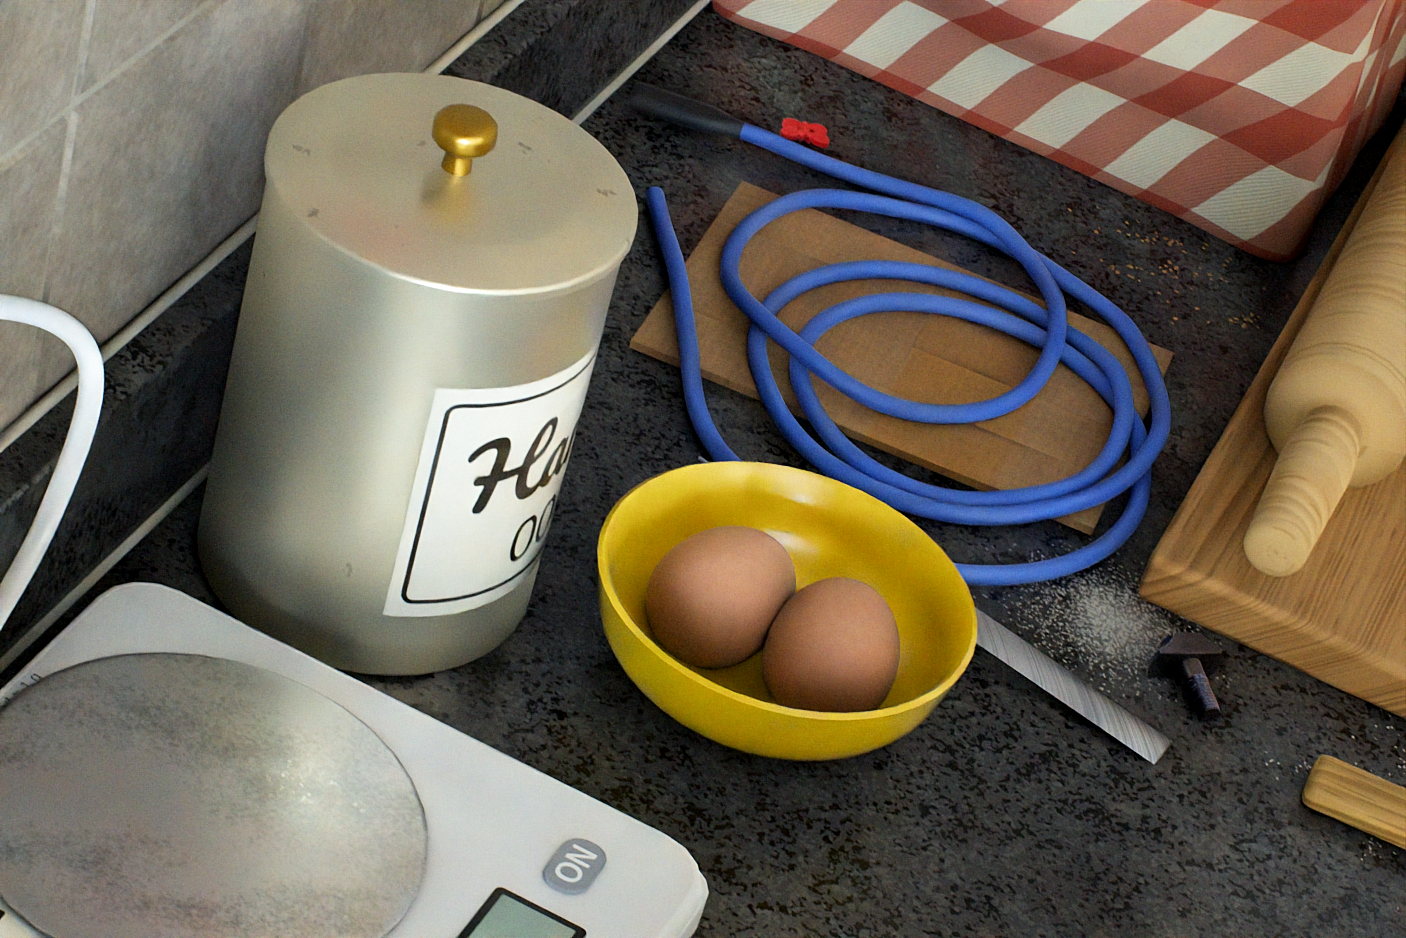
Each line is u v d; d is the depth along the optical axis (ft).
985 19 4.830
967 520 4.231
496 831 3.572
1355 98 4.754
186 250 3.861
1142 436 4.407
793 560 4.022
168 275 3.844
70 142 3.469
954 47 4.923
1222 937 3.796
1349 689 4.153
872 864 3.761
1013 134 4.931
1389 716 4.150
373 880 3.467
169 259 3.827
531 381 3.618
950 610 3.913
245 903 3.405
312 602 3.754
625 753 3.807
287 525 3.716
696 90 4.857
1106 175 4.902
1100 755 3.980
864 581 4.006
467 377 3.576
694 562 3.832
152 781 3.502
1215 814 3.947
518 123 3.729
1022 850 3.830
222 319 3.854
